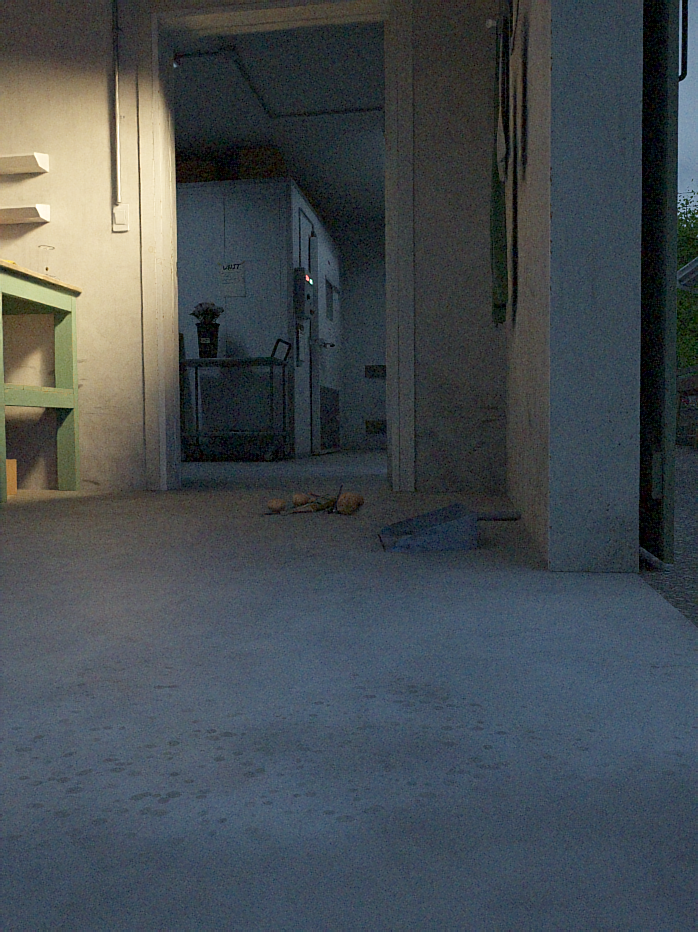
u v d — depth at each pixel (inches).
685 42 58.13
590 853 19.31
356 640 38.64
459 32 121.01
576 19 54.29
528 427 77.92
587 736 26.54
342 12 126.24
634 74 53.86
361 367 353.32
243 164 252.77
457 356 123.30
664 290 55.44
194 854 19.42
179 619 43.17
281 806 21.84
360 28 181.64
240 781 23.40
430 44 121.78
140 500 113.77
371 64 199.80
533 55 71.22
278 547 68.52
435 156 122.44
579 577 53.98
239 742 26.29
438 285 123.26
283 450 246.63
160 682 32.54
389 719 28.23
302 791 22.72
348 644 37.95
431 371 124.04
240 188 249.96
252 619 43.03
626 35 53.82
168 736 26.85
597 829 20.45
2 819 21.25
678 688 31.25
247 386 252.55
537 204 67.53
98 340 132.59
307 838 20.13
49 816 21.39
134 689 31.70
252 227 249.92
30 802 22.20
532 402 73.10
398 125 122.65
